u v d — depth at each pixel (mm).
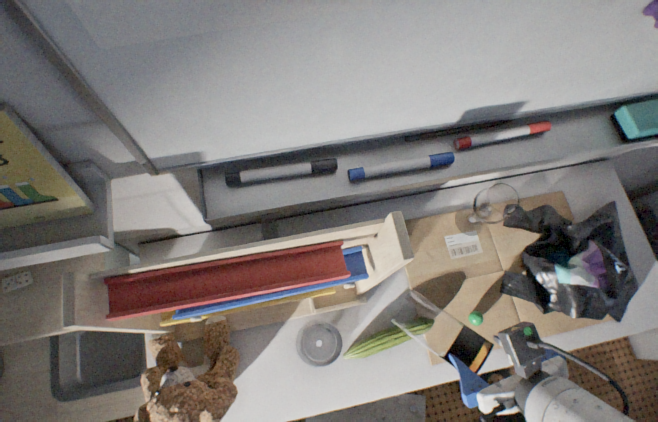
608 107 600
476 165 554
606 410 390
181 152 465
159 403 548
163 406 542
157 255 795
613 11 377
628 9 379
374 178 538
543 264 777
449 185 876
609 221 814
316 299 772
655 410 1482
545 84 490
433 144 560
